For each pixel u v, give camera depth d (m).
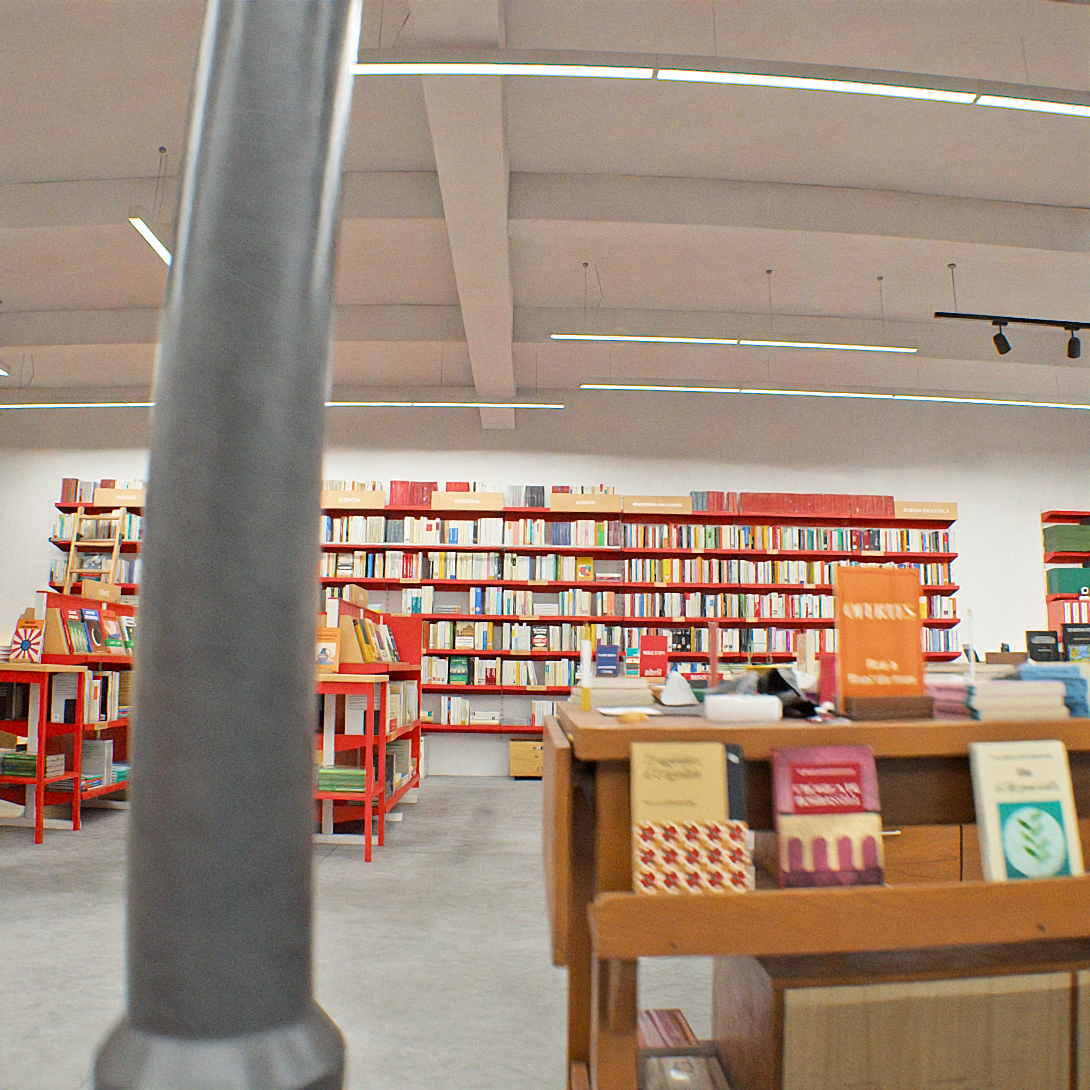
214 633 0.780
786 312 6.661
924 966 1.506
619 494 8.231
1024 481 8.669
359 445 8.517
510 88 4.021
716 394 8.681
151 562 0.802
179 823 0.757
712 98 4.066
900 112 4.089
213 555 0.788
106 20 3.441
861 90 3.166
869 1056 1.468
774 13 3.456
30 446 8.424
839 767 1.185
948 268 5.772
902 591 1.358
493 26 3.021
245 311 0.821
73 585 7.990
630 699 1.852
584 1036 1.918
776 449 8.629
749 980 1.645
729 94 4.029
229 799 0.766
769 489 8.577
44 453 8.420
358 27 3.573
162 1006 0.738
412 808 6.177
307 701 0.838
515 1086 1.991
